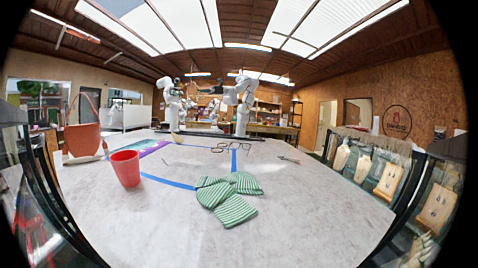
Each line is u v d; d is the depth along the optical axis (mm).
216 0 833
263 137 3401
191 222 175
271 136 3503
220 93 726
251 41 2011
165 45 2029
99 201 107
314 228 138
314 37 1249
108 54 1244
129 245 68
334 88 2400
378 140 269
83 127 193
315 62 2125
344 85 1924
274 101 3302
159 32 1432
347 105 2051
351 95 1721
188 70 4077
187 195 260
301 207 216
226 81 5473
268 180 370
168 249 98
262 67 3494
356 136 490
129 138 702
